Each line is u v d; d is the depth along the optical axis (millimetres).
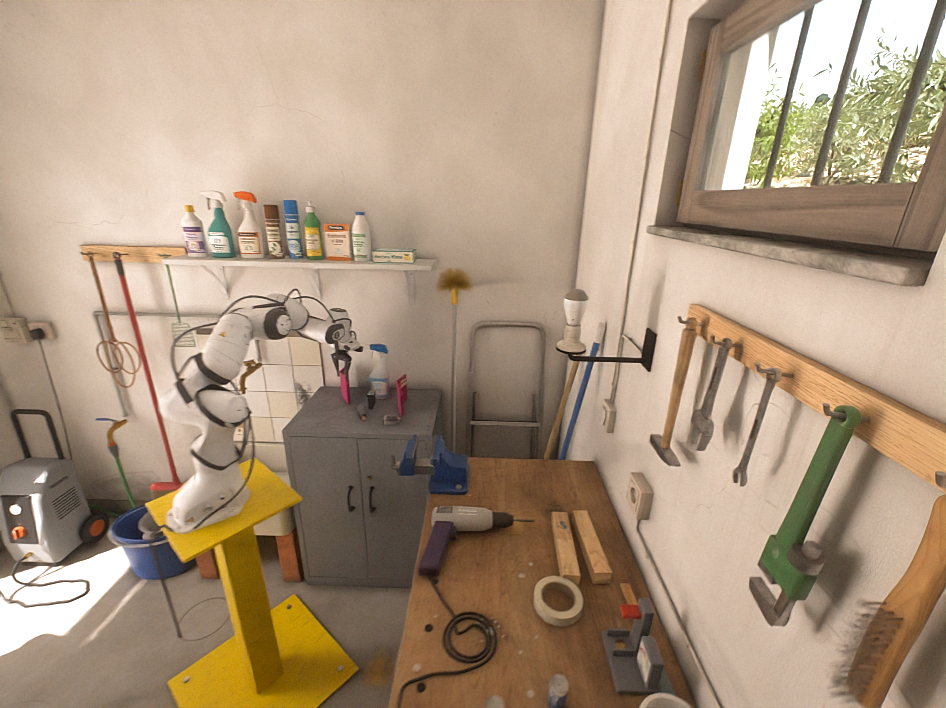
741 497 683
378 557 1950
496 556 1115
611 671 845
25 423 2250
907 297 426
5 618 1838
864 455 468
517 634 916
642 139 1157
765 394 566
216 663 1669
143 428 2247
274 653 1583
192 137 1752
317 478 1802
